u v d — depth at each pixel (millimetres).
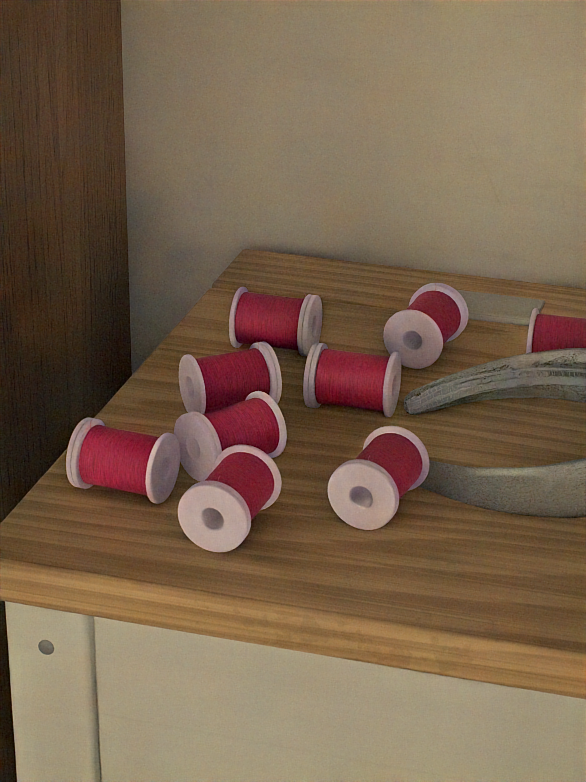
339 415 1041
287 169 1245
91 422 956
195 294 1300
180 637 927
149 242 1294
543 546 920
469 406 1052
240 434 968
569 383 1053
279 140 1238
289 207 1255
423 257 1243
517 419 1038
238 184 1258
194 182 1267
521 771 903
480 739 902
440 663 858
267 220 1263
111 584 891
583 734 885
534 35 1165
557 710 884
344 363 1029
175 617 888
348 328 1142
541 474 934
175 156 1263
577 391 1054
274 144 1240
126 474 942
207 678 932
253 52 1219
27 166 1107
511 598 879
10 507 1148
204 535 910
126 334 1296
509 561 907
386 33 1190
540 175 1199
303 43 1207
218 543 910
